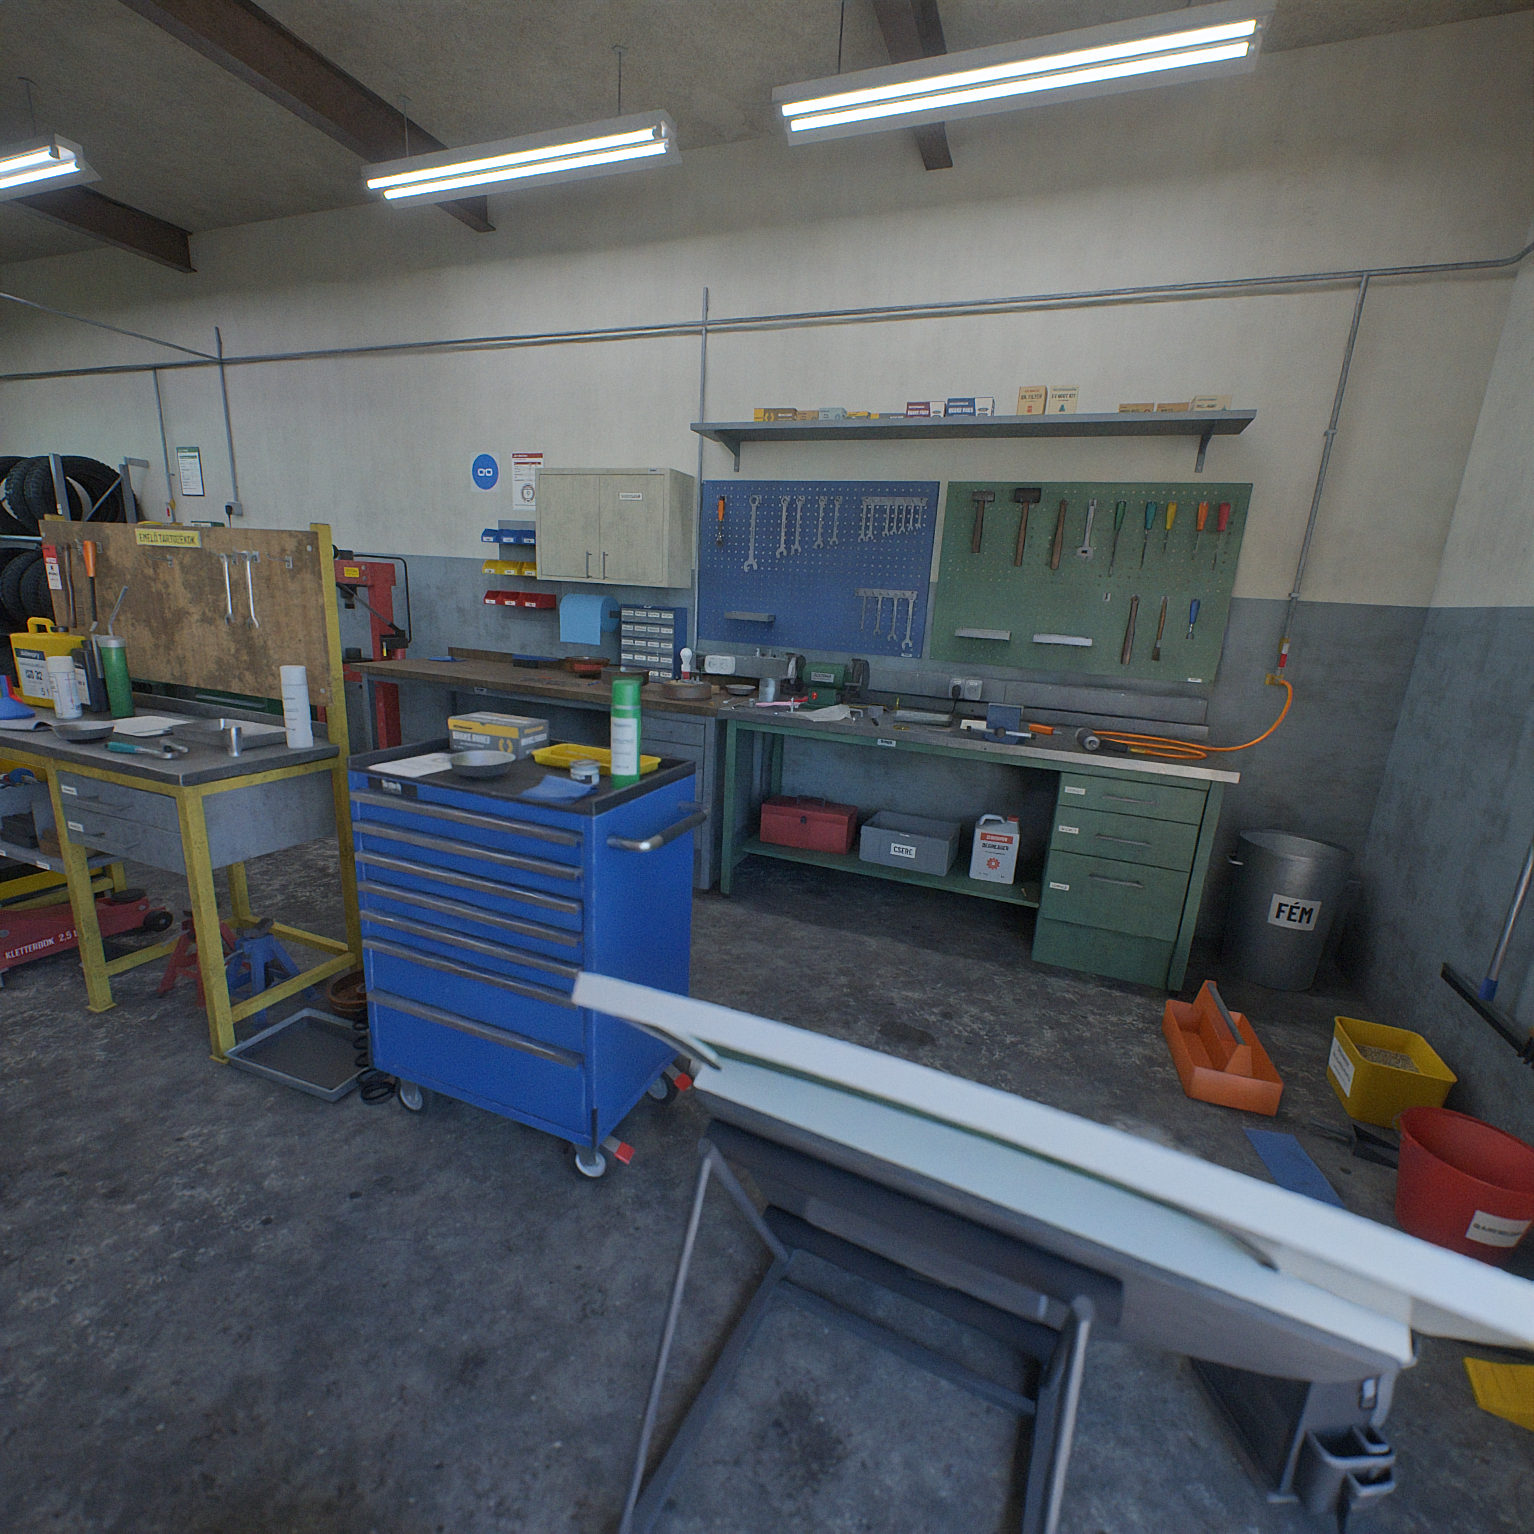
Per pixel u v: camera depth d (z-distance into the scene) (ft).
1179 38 7.084
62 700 7.845
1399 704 9.406
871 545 11.341
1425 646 9.032
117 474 16.660
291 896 10.343
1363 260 8.661
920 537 11.054
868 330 10.788
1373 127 8.397
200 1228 5.136
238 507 16.109
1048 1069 7.505
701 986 8.659
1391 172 8.419
